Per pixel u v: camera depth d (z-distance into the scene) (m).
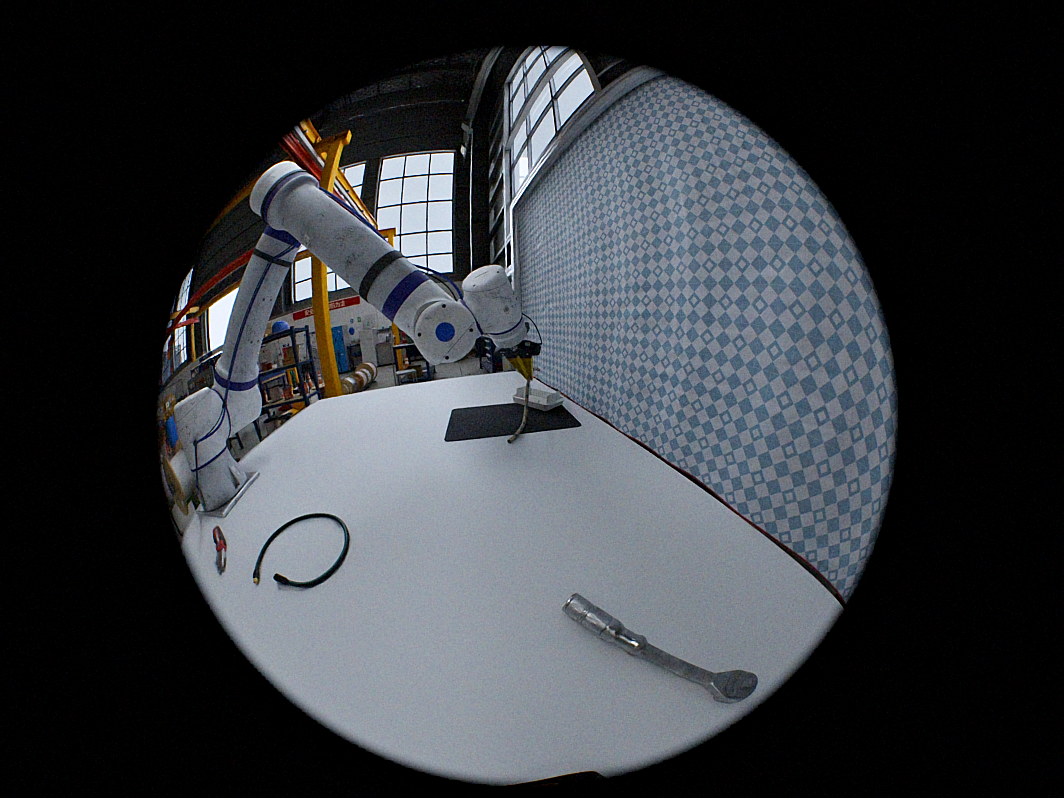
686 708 0.075
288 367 1.926
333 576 0.226
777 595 0.146
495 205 5.869
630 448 0.559
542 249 0.918
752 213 0.177
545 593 0.242
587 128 0.394
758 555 0.219
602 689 0.125
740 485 0.307
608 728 0.081
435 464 0.520
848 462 0.119
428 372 4.229
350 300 6.949
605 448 0.566
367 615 0.188
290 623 0.131
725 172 0.173
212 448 0.243
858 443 0.103
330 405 0.998
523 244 1.125
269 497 0.342
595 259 0.601
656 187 0.326
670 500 0.375
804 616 0.087
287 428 0.727
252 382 0.388
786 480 0.222
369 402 1.000
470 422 0.736
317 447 0.582
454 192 6.922
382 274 0.284
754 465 0.280
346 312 7.055
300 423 0.777
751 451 0.287
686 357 0.402
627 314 0.538
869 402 0.081
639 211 0.395
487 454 0.560
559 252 0.793
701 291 0.331
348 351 7.298
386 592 0.226
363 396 1.110
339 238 0.237
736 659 0.102
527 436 0.643
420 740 0.060
